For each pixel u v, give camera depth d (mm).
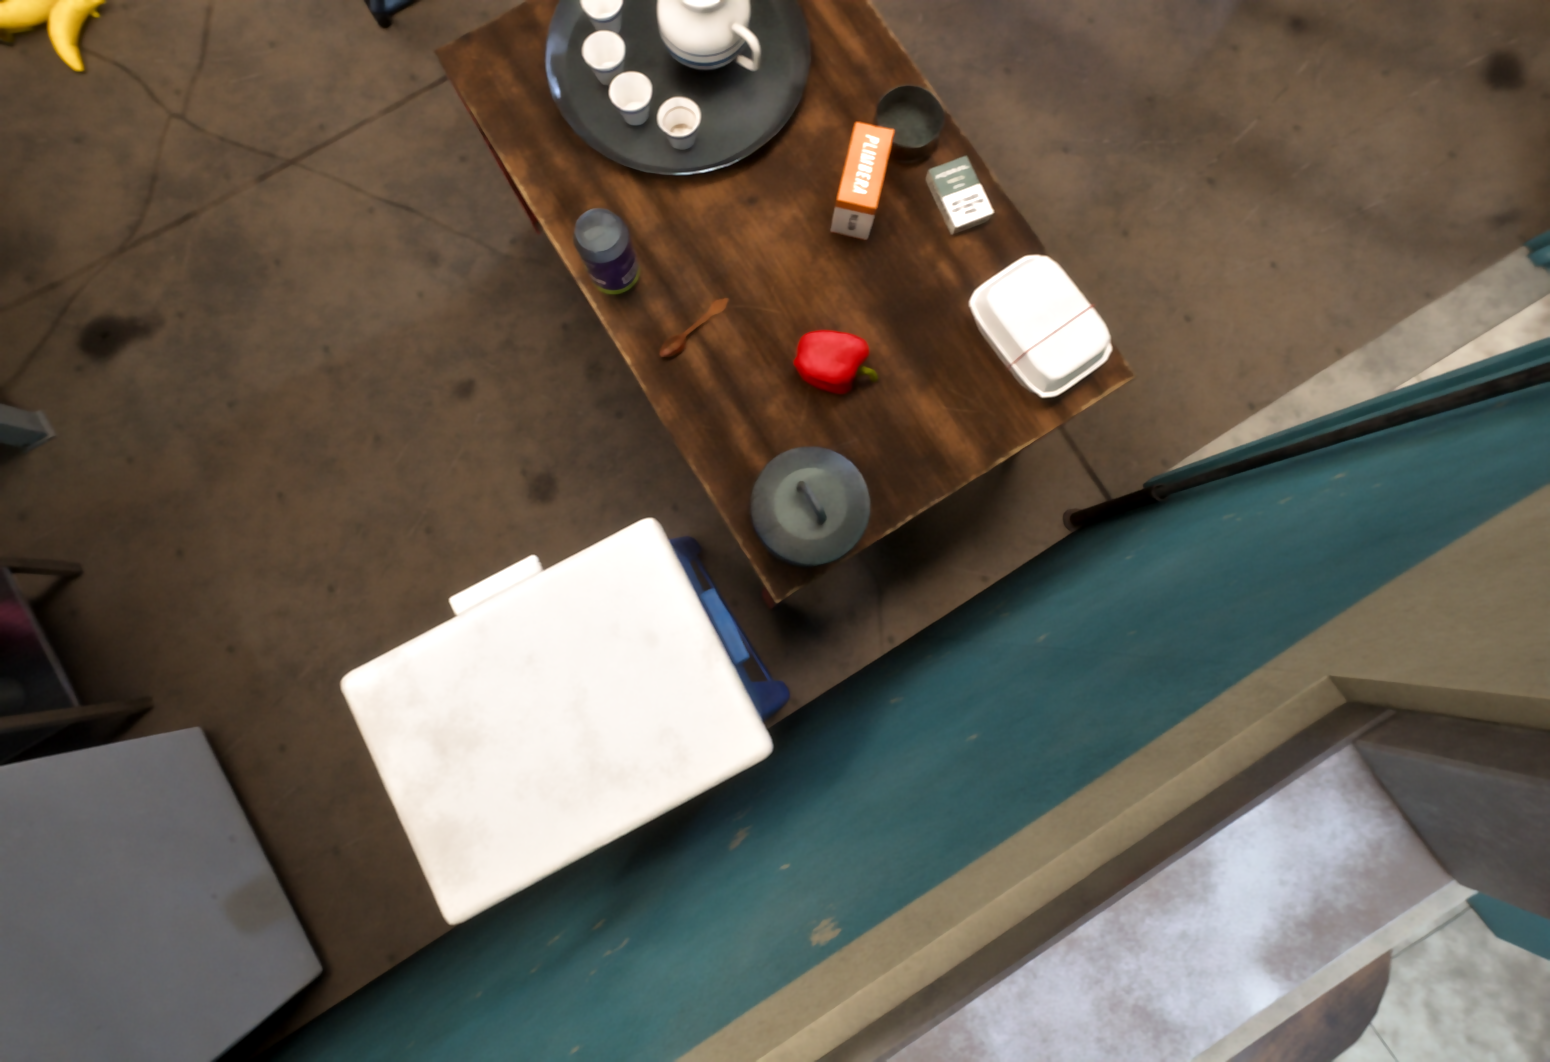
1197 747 378
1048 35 1522
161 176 1476
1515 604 338
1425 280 1453
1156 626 594
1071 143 1491
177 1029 984
